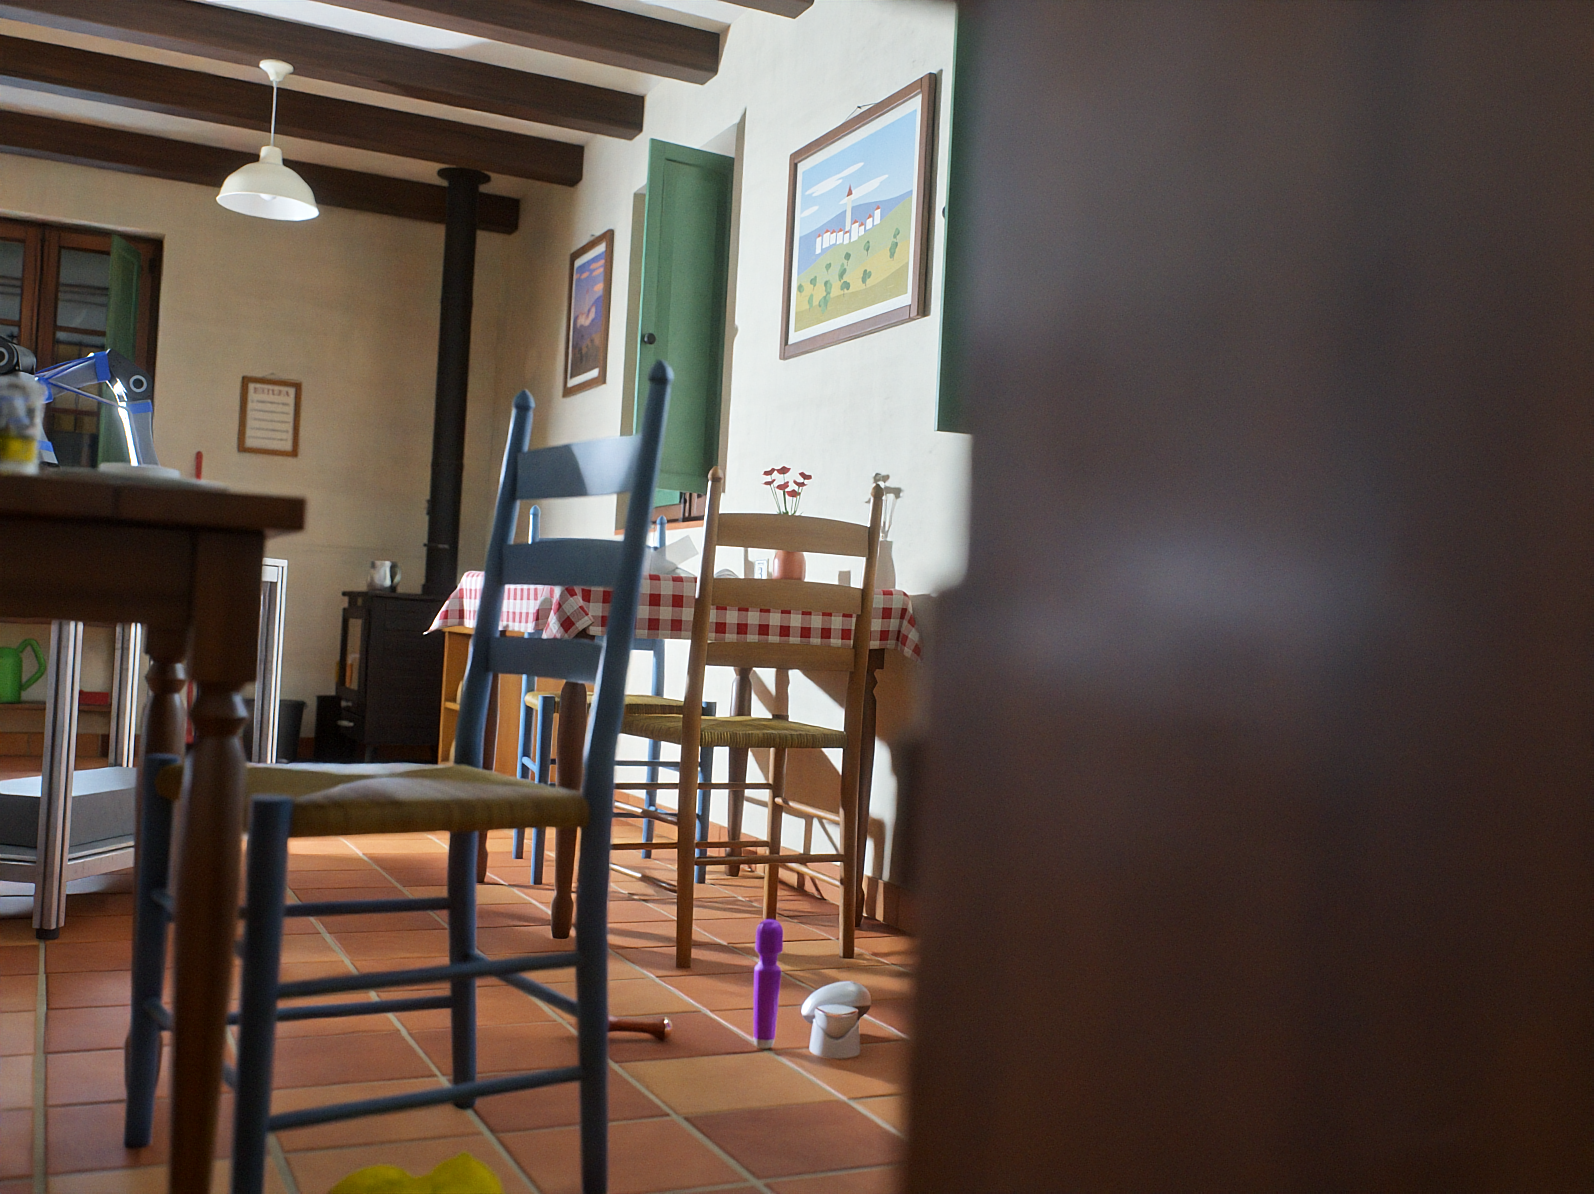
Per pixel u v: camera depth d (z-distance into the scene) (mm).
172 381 6382
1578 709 269
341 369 6680
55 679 2921
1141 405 382
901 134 3649
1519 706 280
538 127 5761
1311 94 336
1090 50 410
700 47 4723
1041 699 413
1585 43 275
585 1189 1759
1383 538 311
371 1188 1465
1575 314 274
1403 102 312
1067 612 405
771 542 3005
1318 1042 318
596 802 1749
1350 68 326
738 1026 2544
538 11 4502
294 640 6596
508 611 3425
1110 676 387
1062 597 407
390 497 6771
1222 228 359
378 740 6011
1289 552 334
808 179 4095
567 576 1953
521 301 6640
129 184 6311
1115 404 392
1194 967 353
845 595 3108
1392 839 304
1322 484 326
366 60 4942
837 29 4018
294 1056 2244
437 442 6342
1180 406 369
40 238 6240
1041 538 418
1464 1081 286
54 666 2920
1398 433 309
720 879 4036
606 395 5543
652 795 4299
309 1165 1810
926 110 3526
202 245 6431
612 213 5603
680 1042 2428
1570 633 271
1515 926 278
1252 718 341
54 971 2673
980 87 459
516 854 4181
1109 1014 380
